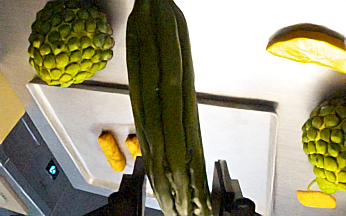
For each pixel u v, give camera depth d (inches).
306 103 18.00
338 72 16.03
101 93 22.55
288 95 17.98
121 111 23.34
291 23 14.95
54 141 29.94
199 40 17.15
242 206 7.19
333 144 15.18
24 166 52.20
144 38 5.97
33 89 24.17
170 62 6.15
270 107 18.75
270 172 22.92
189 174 7.67
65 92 23.73
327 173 15.36
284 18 14.88
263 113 19.29
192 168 7.53
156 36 6.06
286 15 14.75
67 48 15.62
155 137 6.98
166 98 6.50
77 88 22.07
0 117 25.50
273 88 17.95
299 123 19.22
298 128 19.54
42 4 18.63
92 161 30.15
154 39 6.03
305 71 16.56
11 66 23.73
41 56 15.64
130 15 6.25
